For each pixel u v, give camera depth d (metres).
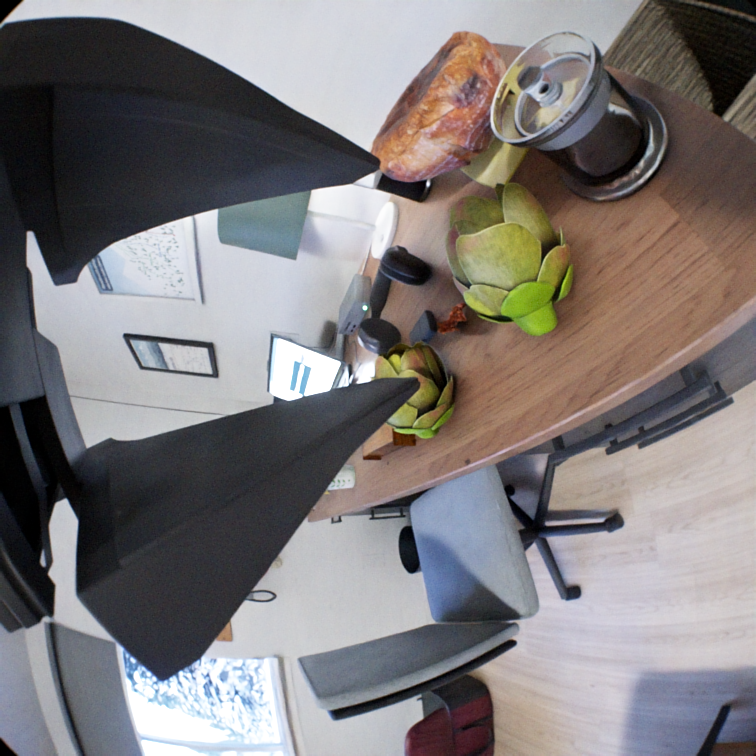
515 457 1.149
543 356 0.225
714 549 0.374
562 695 0.589
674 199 0.110
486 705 0.829
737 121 0.113
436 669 0.360
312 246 0.779
